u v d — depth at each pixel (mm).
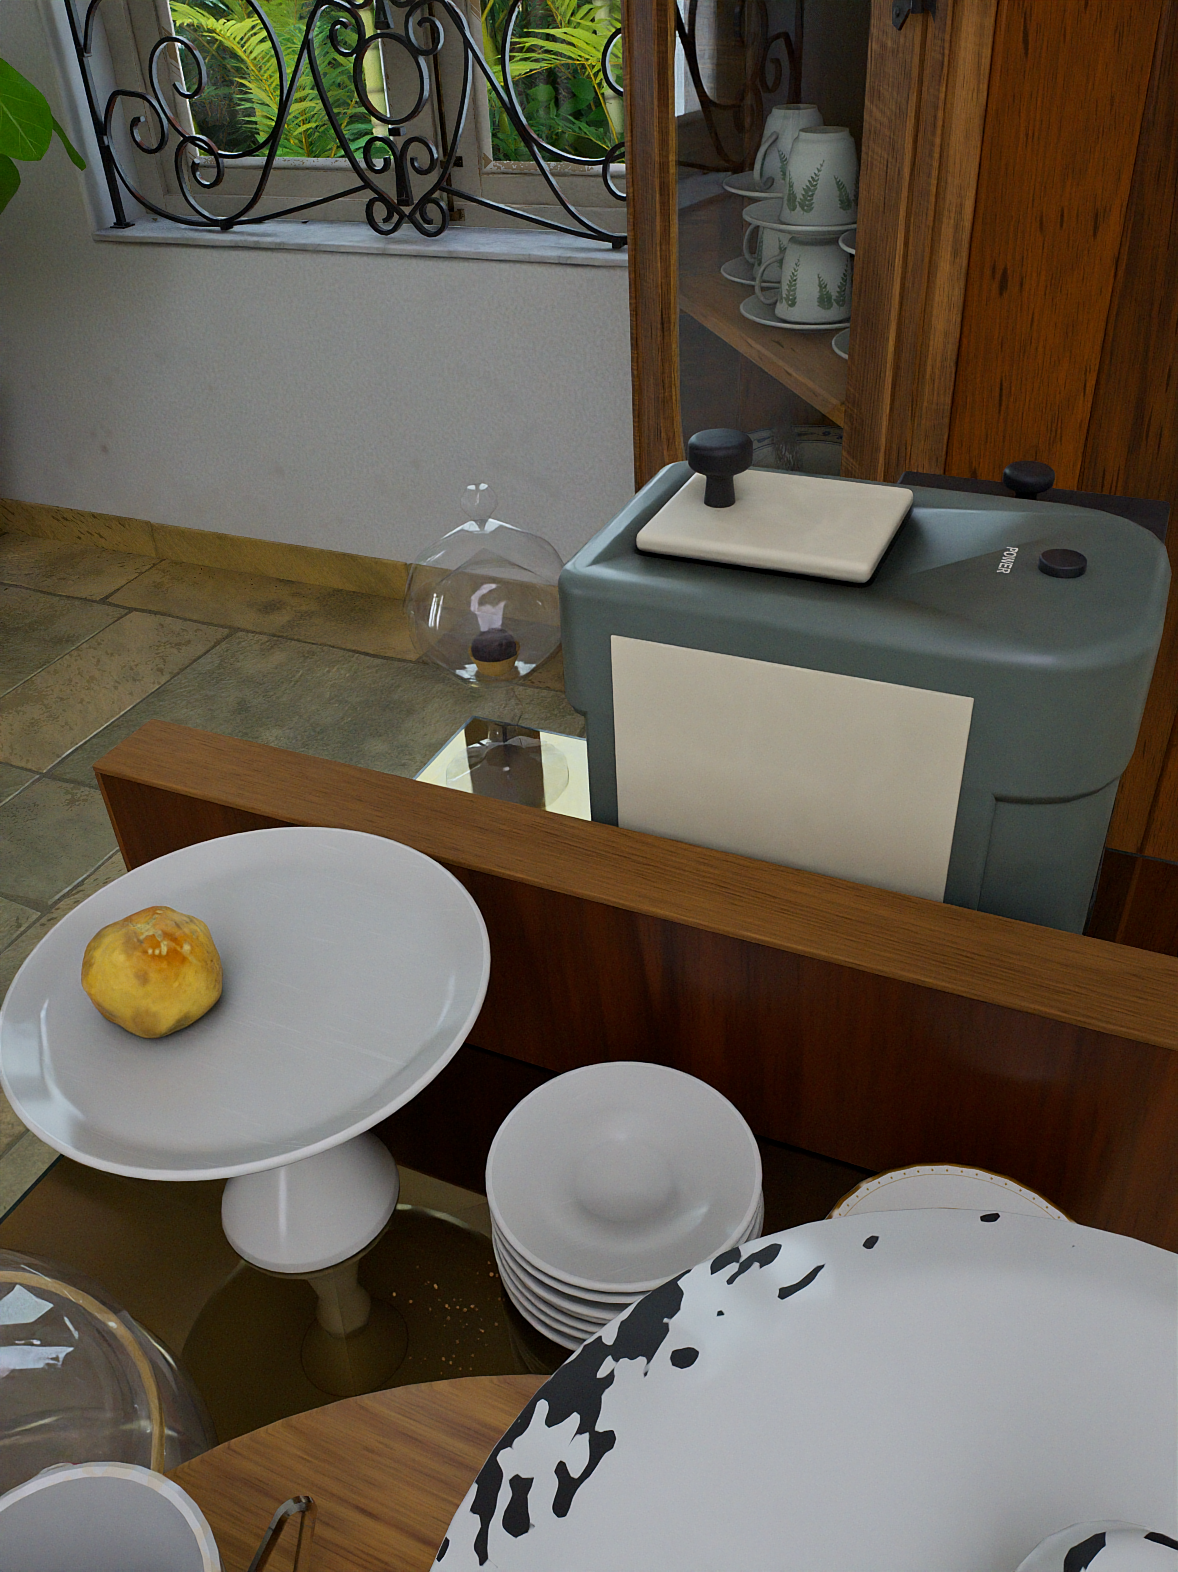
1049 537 568
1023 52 742
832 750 547
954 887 562
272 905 572
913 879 567
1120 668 490
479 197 1827
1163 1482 126
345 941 550
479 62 1703
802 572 545
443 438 2032
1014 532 574
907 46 784
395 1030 505
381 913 564
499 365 1916
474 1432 313
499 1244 529
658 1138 560
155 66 1919
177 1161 450
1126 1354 140
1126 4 742
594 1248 513
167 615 2245
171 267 2067
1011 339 846
